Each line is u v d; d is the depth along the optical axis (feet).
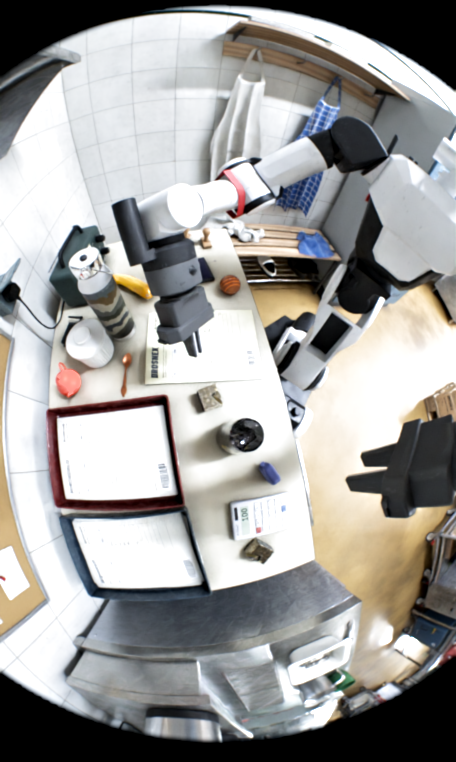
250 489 1.489
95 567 1.088
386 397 4.568
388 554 3.113
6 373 1.095
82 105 0.826
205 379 1.718
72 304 1.789
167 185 2.967
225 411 1.672
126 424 1.511
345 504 3.644
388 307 5.698
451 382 4.874
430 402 4.394
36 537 0.922
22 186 0.906
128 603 1.202
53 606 0.586
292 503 1.467
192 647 0.651
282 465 1.567
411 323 5.664
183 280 0.935
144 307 1.915
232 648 0.625
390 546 3.201
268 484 1.511
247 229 3.703
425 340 5.525
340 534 3.396
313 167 0.876
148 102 1.212
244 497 1.465
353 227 3.307
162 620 0.991
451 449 0.300
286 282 5.388
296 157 0.844
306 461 3.929
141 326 1.847
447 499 0.261
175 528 1.311
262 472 1.474
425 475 0.329
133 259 0.794
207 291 2.031
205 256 2.201
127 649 0.531
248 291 2.077
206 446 1.573
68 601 0.770
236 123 1.782
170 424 1.444
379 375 4.755
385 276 1.275
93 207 2.907
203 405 1.546
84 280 1.041
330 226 3.979
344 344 1.907
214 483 1.486
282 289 5.281
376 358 4.918
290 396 3.762
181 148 2.251
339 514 3.564
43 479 1.328
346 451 4.046
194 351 1.285
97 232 1.714
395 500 0.366
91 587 0.963
